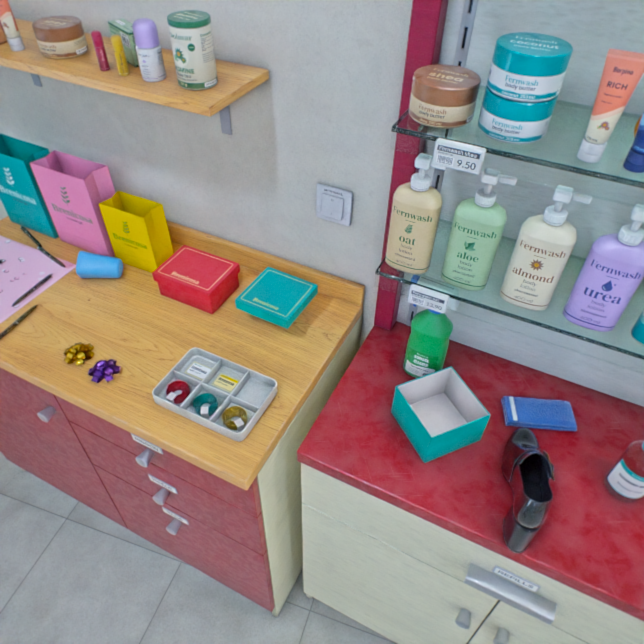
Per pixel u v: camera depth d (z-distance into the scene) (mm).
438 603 1199
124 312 1289
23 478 1952
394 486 970
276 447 1069
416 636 1396
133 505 1501
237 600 1663
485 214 789
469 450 1026
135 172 1406
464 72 738
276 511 1226
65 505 1880
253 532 1183
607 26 731
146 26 914
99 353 1194
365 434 1049
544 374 1164
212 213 1369
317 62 980
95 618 1623
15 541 1787
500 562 961
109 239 1414
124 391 1118
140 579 1705
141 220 1273
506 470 957
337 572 1366
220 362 1152
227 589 1686
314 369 1167
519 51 636
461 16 804
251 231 1345
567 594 925
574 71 782
